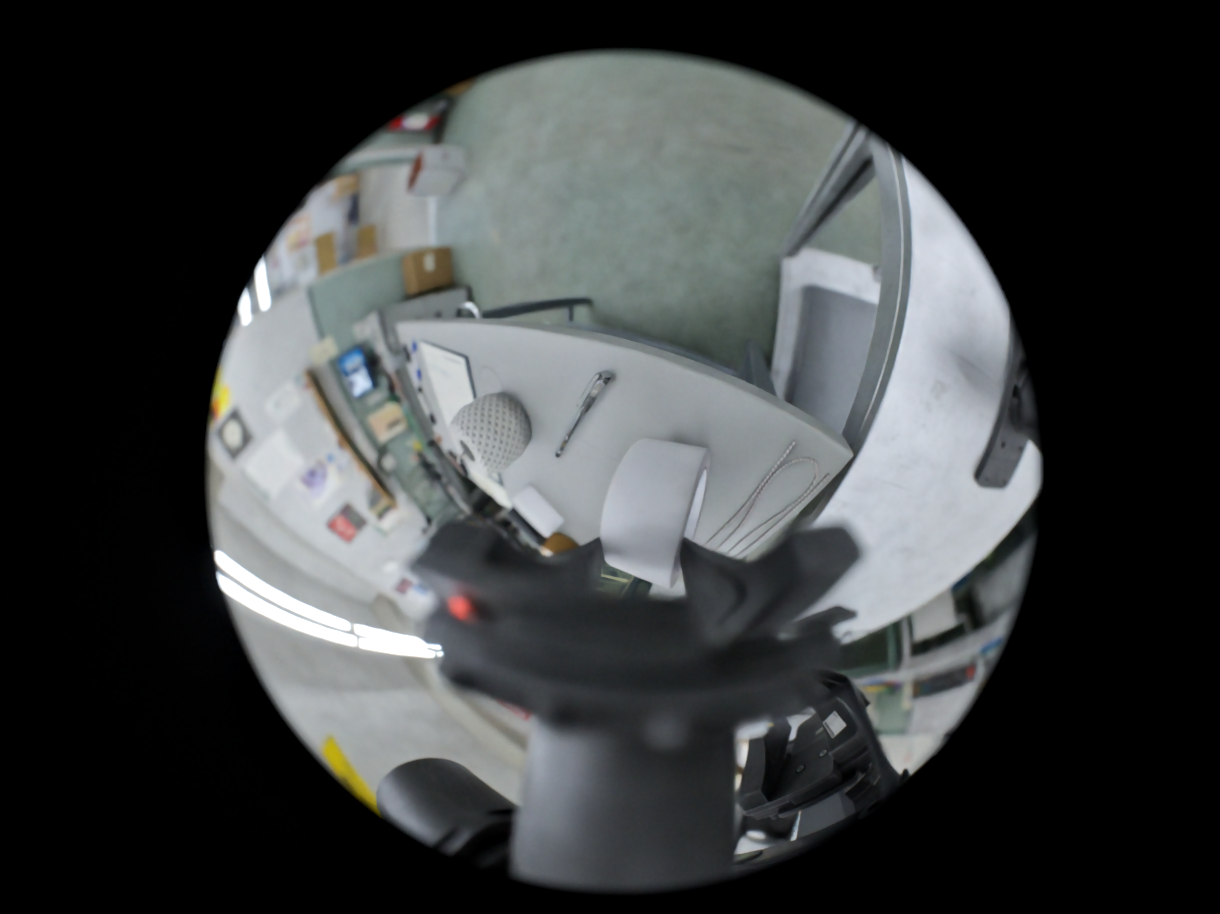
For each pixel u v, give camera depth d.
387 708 0.488
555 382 0.210
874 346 0.096
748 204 0.356
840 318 0.342
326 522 0.884
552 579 0.065
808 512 0.213
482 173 0.428
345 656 0.514
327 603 0.698
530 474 0.370
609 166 0.389
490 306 1.141
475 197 0.564
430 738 0.550
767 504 0.178
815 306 0.366
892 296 0.057
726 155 0.233
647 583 0.308
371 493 1.360
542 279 0.893
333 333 0.557
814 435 0.122
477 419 0.209
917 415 0.075
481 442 0.212
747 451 0.160
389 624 1.369
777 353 0.584
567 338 0.171
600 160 0.370
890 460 0.106
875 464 0.117
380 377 1.121
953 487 0.063
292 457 0.501
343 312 0.553
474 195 0.552
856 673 0.432
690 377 0.147
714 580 0.074
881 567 0.155
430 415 0.482
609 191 0.483
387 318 0.674
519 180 0.479
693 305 0.723
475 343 0.228
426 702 0.910
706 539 0.251
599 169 0.407
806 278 0.377
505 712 1.712
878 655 0.546
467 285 1.083
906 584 0.136
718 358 0.817
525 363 0.212
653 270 0.688
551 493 0.374
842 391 0.453
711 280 0.624
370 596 1.404
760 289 0.560
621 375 0.173
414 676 1.108
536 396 0.237
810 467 0.137
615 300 0.844
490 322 0.204
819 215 0.122
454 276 1.060
